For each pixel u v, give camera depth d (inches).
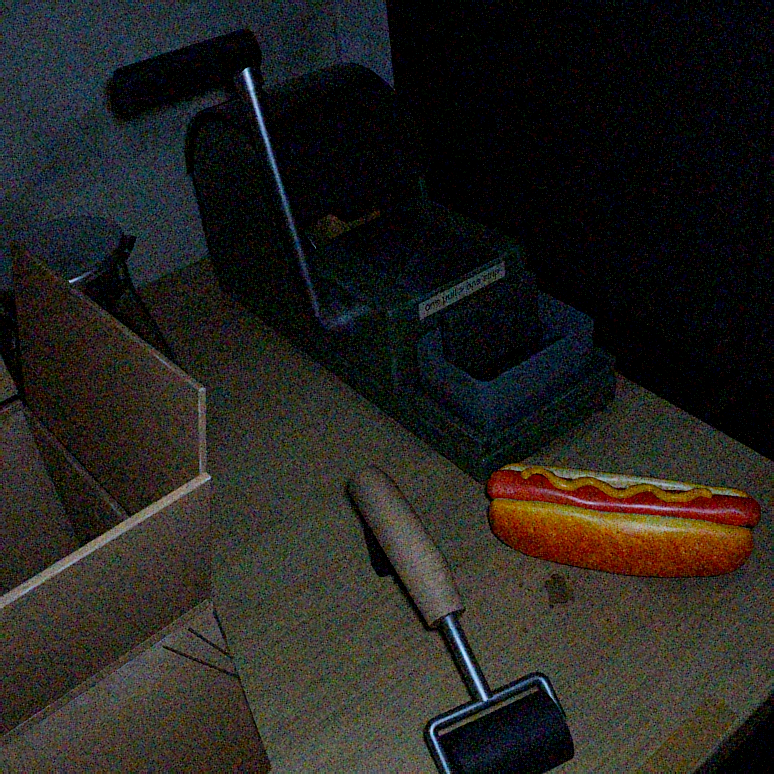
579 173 84.54
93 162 30.40
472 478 23.15
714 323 76.72
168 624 13.66
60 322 15.94
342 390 26.58
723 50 64.20
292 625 19.99
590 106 79.41
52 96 28.51
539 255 95.65
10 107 27.82
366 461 24.05
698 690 17.64
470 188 102.15
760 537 20.60
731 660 18.09
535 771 15.92
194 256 34.57
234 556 21.80
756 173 67.36
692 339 79.97
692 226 74.47
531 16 81.19
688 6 65.26
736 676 17.78
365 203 26.70
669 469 22.69
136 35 29.34
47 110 28.61
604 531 19.31
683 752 16.59
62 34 27.81
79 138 29.72
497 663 18.69
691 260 76.18
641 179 77.57
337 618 20.03
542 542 19.83
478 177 99.82
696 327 78.91
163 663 13.90
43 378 17.38
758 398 75.84
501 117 91.63
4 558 19.87
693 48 66.58
